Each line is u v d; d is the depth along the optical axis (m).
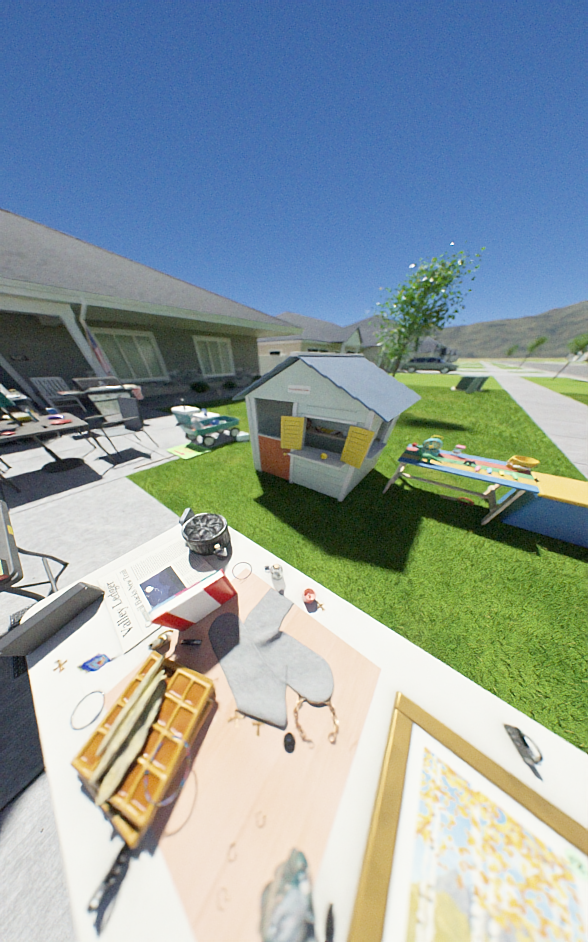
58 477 2.384
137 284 5.494
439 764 0.331
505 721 0.376
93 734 0.334
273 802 0.308
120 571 0.644
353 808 0.304
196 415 3.817
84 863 0.272
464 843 0.277
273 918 0.226
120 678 0.431
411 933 0.234
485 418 4.519
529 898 0.248
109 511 1.836
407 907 0.245
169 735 0.333
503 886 0.254
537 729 0.368
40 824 0.595
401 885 0.255
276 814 0.300
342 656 0.459
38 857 0.555
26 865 0.547
